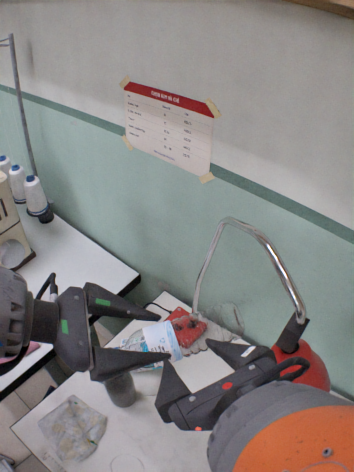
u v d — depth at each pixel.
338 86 0.387
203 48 0.488
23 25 0.743
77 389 0.692
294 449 0.127
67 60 0.708
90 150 0.834
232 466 0.152
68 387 0.694
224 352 0.343
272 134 0.498
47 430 0.586
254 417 0.174
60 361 1.493
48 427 0.591
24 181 0.889
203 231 0.720
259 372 0.273
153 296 1.024
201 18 0.458
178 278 0.879
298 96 0.435
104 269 0.968
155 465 0.564
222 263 0.735
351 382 0.651
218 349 0.358
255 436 0.157
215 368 0.747
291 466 0.117
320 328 0.637
